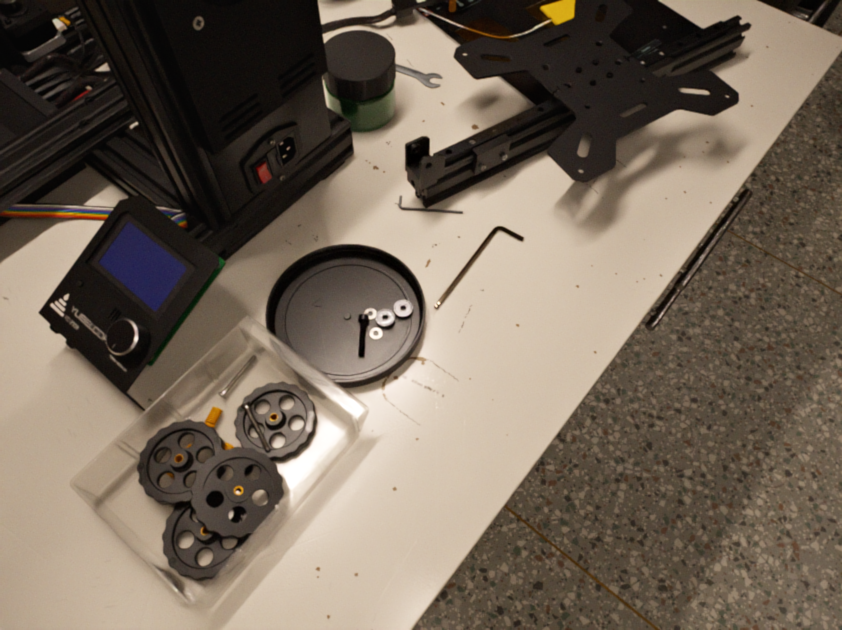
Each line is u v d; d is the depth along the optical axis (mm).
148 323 414
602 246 534
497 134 532
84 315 428
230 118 412
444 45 662
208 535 396
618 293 510
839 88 1756
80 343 425
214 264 410
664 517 1160
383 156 582
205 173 439
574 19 589
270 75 418
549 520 1155
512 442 446
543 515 1159
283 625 386
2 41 550
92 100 526
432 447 443
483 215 549
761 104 624
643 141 596
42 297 500
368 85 548
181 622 386
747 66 653
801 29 685
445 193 552
